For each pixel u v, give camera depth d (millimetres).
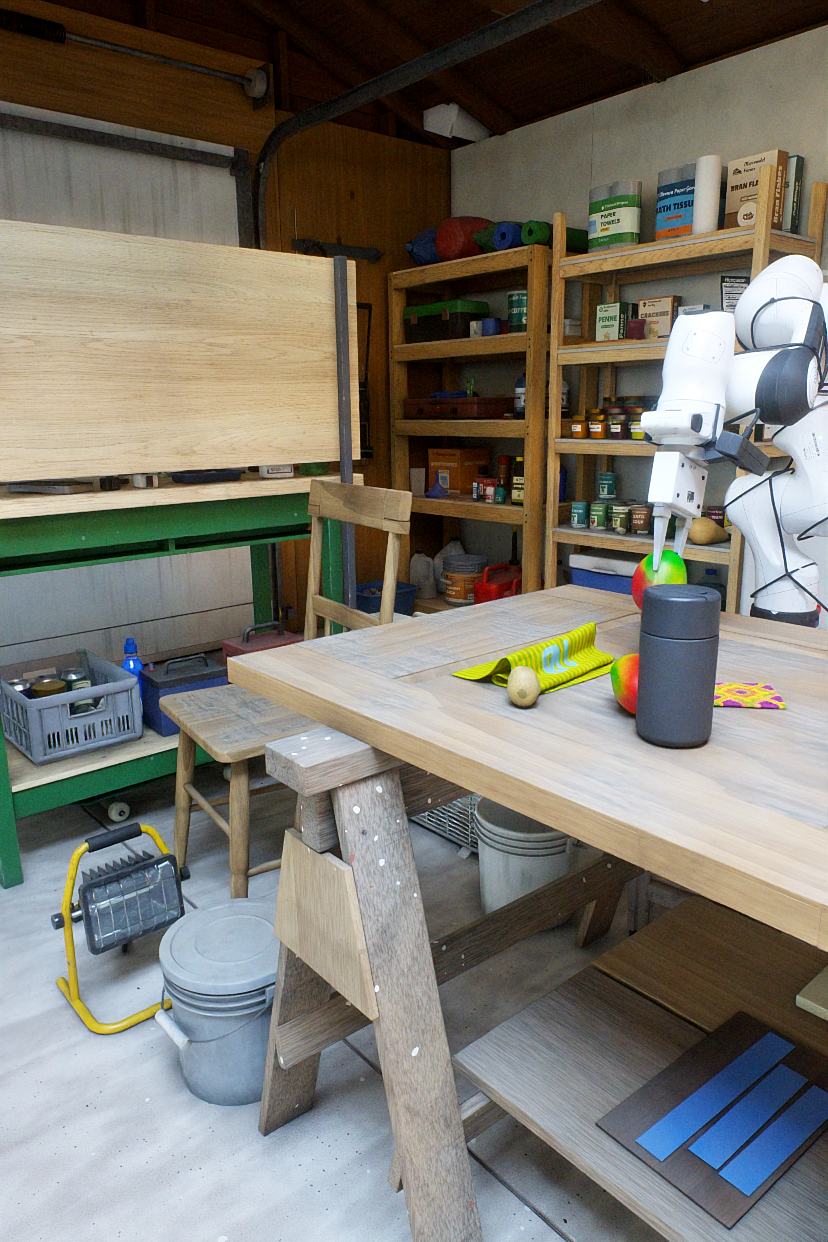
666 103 3507
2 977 1709
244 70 3653
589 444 3555
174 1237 1166
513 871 1804
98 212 3326
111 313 1905
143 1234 1171
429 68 2873
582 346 3502
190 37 3577
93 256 1860
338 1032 1277
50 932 1855
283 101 3796
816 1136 996
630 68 3608
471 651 1252
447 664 1196
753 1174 946
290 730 1749
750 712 1017
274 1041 1236
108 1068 1468
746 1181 938
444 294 4478
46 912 1929
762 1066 1100
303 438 2281
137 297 1936
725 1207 910
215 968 1351
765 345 1324
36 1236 1170
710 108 3374
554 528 3768
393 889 1022
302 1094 1340
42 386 1839
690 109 3436
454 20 3566
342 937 1009
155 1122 1355
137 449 1996
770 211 2871
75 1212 1204
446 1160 1037
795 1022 1185
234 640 2494
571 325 4025
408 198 4309
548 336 3692
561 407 3895
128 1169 1271
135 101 3391
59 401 1867
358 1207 1205
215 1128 1342
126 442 1977
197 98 3545
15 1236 1171
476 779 869
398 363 4343
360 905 993
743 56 3247
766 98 3209
